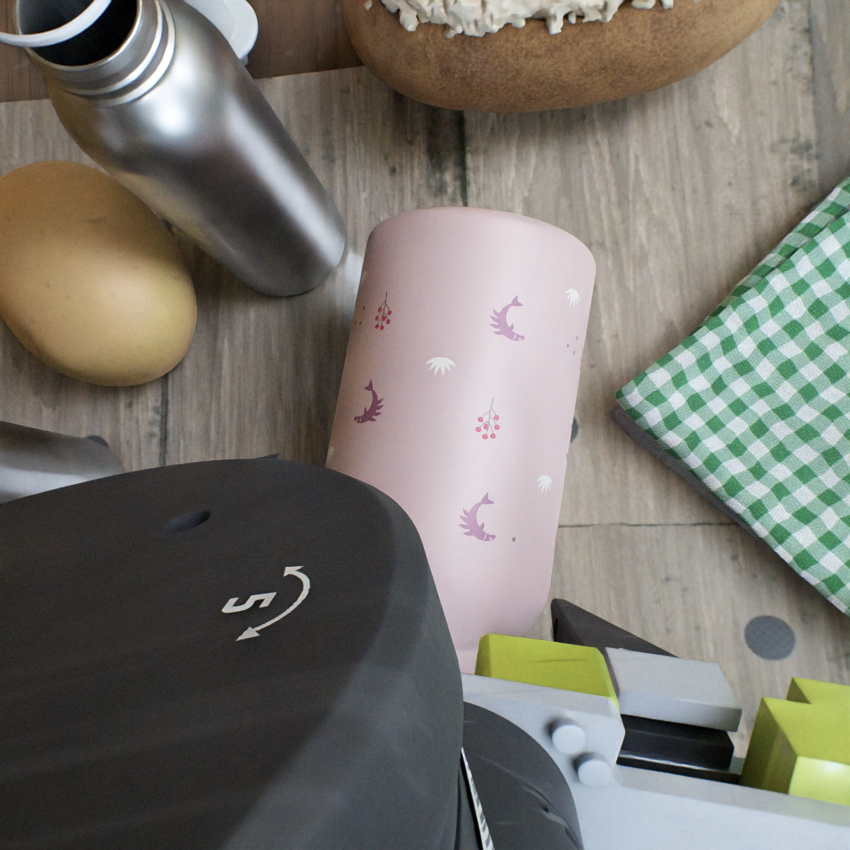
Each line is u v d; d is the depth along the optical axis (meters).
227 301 0.302
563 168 0.287
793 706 0.151
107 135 0.192
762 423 0.247
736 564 0.254
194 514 0.052
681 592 0.256
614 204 0.282
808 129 0.274
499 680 0.137
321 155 0.306
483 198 0.291
